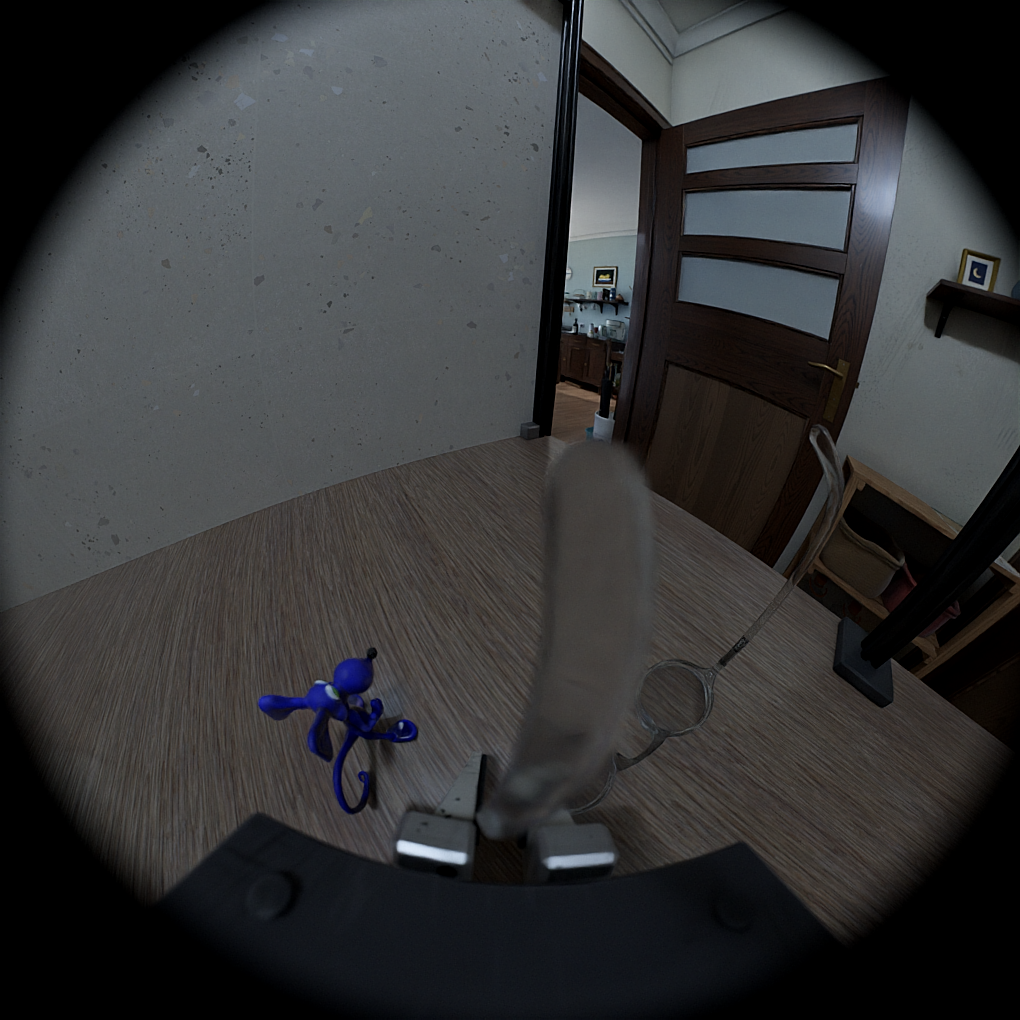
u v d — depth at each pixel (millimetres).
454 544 222
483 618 170
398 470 310
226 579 153
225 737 69
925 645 277
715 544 236
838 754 67
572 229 3223
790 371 658
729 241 624
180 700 71
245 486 211
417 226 192
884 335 381
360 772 80
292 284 158
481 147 162
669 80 362
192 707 72
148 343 92
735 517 1008
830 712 89
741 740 95
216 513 196
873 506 557
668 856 54
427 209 185
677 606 180
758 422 832
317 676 118
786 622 157
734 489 989
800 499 742
